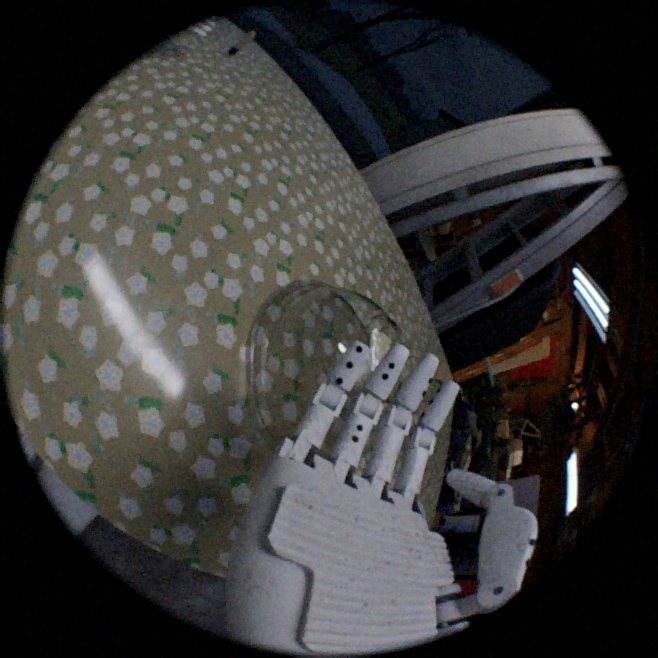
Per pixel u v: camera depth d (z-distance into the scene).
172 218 0.170
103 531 0.321
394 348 0.132
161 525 0.104
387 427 0.123
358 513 0.066
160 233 0.160
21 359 0.055
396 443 0.117
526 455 4.796
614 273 1.286
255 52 0.312
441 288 1.482
